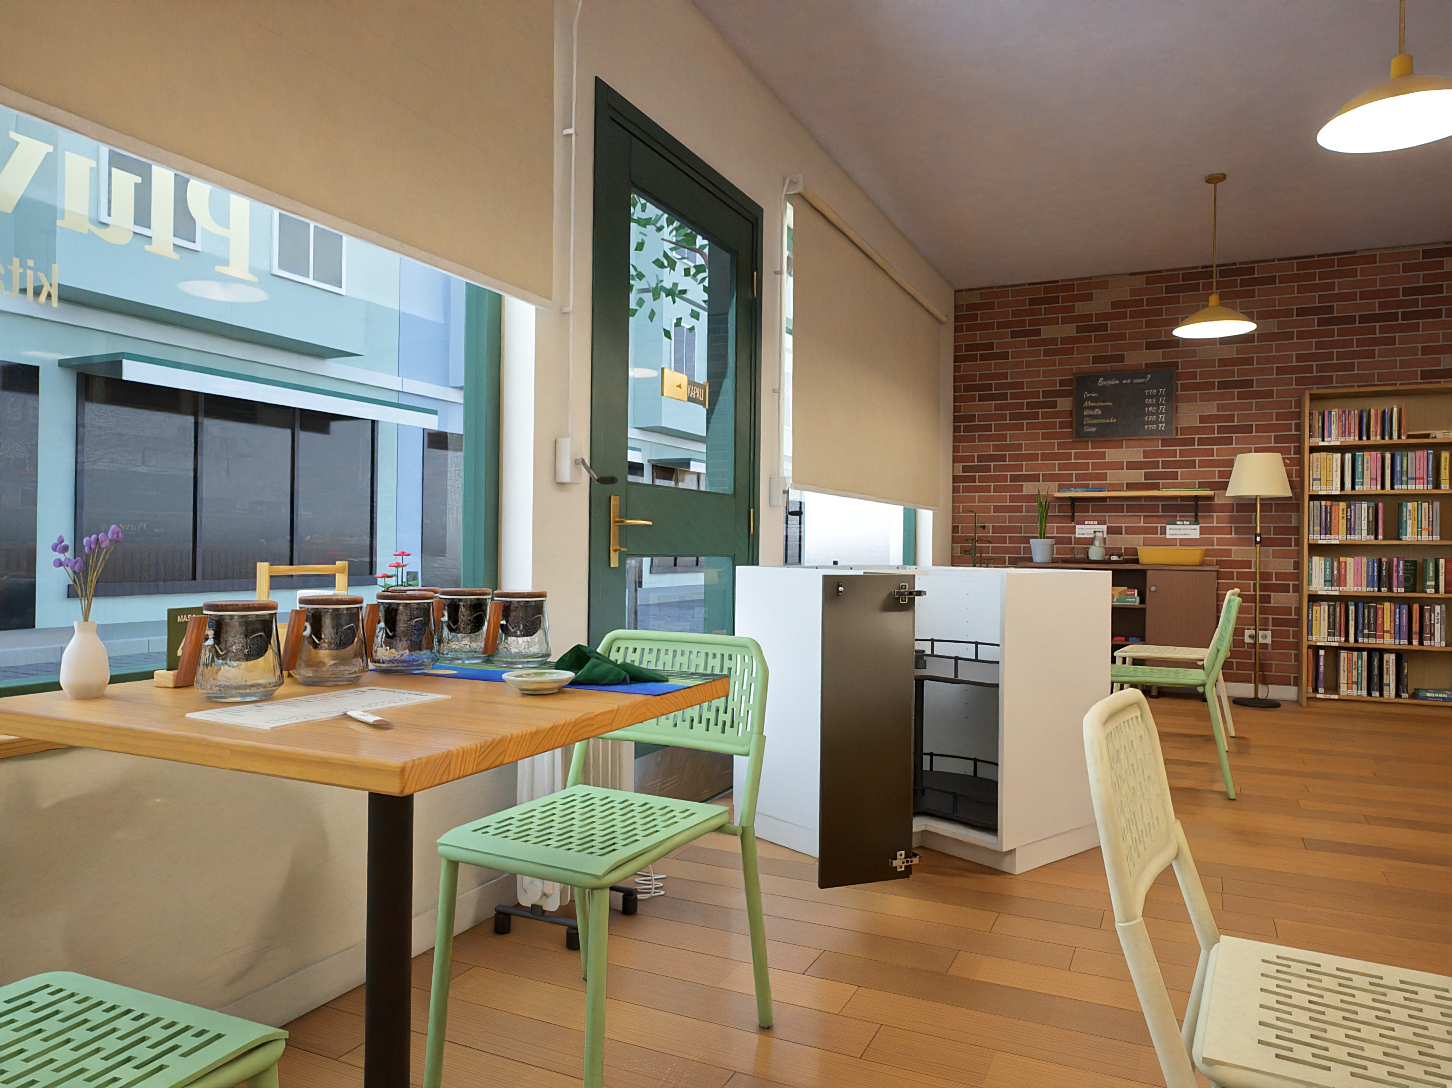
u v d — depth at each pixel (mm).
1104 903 2658
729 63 3761
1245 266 6484
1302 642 6094
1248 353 6469
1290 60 3833
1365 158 4775
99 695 1247
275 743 973
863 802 2546
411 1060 1810
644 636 2115
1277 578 6386
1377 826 3440
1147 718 1339
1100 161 4851
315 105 1944
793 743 3094
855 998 2080
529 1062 1808
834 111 4330
